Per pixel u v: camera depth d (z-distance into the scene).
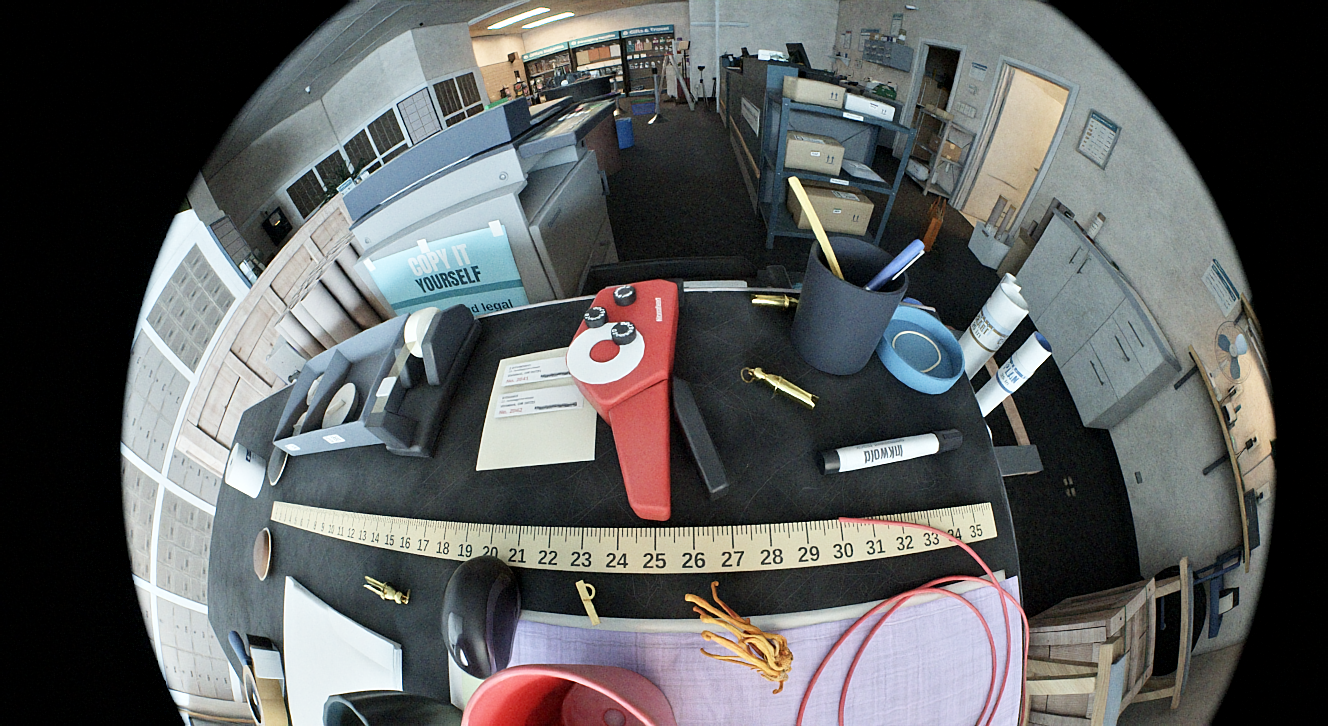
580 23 3.007
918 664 0.184
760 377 0.270
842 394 0.273
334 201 0.808
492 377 0.293
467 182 0.451
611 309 0.264
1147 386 0.667
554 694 0.168
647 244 1.803
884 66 2.056
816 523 0.227
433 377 0.255
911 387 0.275
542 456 0.256
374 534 0.225
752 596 0.214
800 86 0.857
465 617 0.170
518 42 2.973
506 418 0.272
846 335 0.236
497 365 0.298
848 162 1.315
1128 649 0.338
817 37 2.637
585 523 0.236
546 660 0.195
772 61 0.898
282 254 0.581
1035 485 1.143
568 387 0.280
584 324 0.258
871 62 2.092
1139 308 0.544
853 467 0.236
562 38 3.351
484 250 0.569
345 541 0.226
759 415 0.266
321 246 0.869
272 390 0.749
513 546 0.224
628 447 0.222
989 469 0.242
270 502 0.242
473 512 0.240
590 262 0.903
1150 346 0.542
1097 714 0.225
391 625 0.197
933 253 1.852
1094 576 0.908
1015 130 1.132
